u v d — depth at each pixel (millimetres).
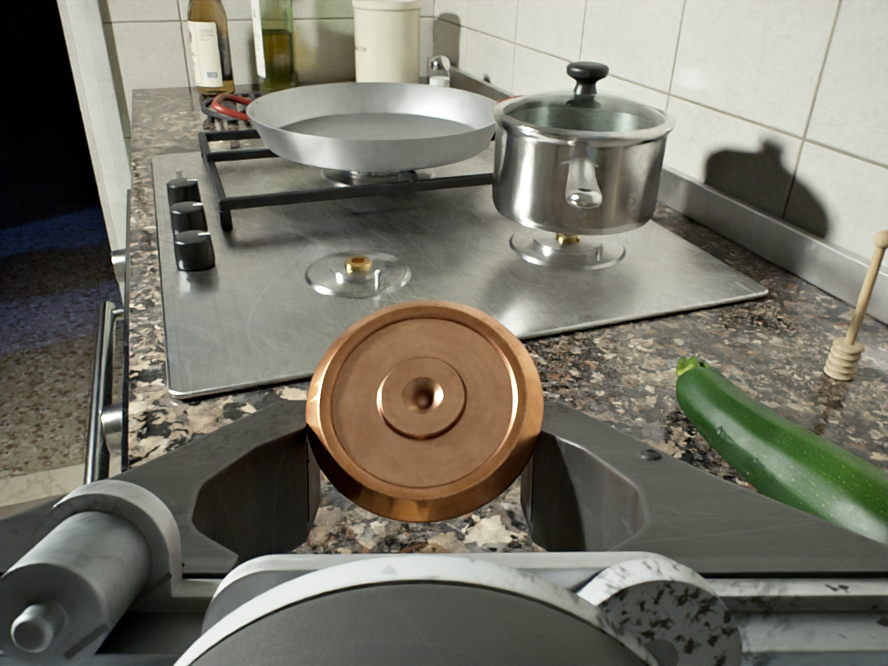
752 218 703
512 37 1150
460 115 945
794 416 470
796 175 666
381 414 146
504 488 140
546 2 1035
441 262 656
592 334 558
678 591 65
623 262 666
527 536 371
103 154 1344
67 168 3807
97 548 75
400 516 138
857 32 585
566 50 1005
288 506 144
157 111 1168
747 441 394
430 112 972
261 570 68
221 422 449
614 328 568
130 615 84
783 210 688
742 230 718
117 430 572
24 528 99
